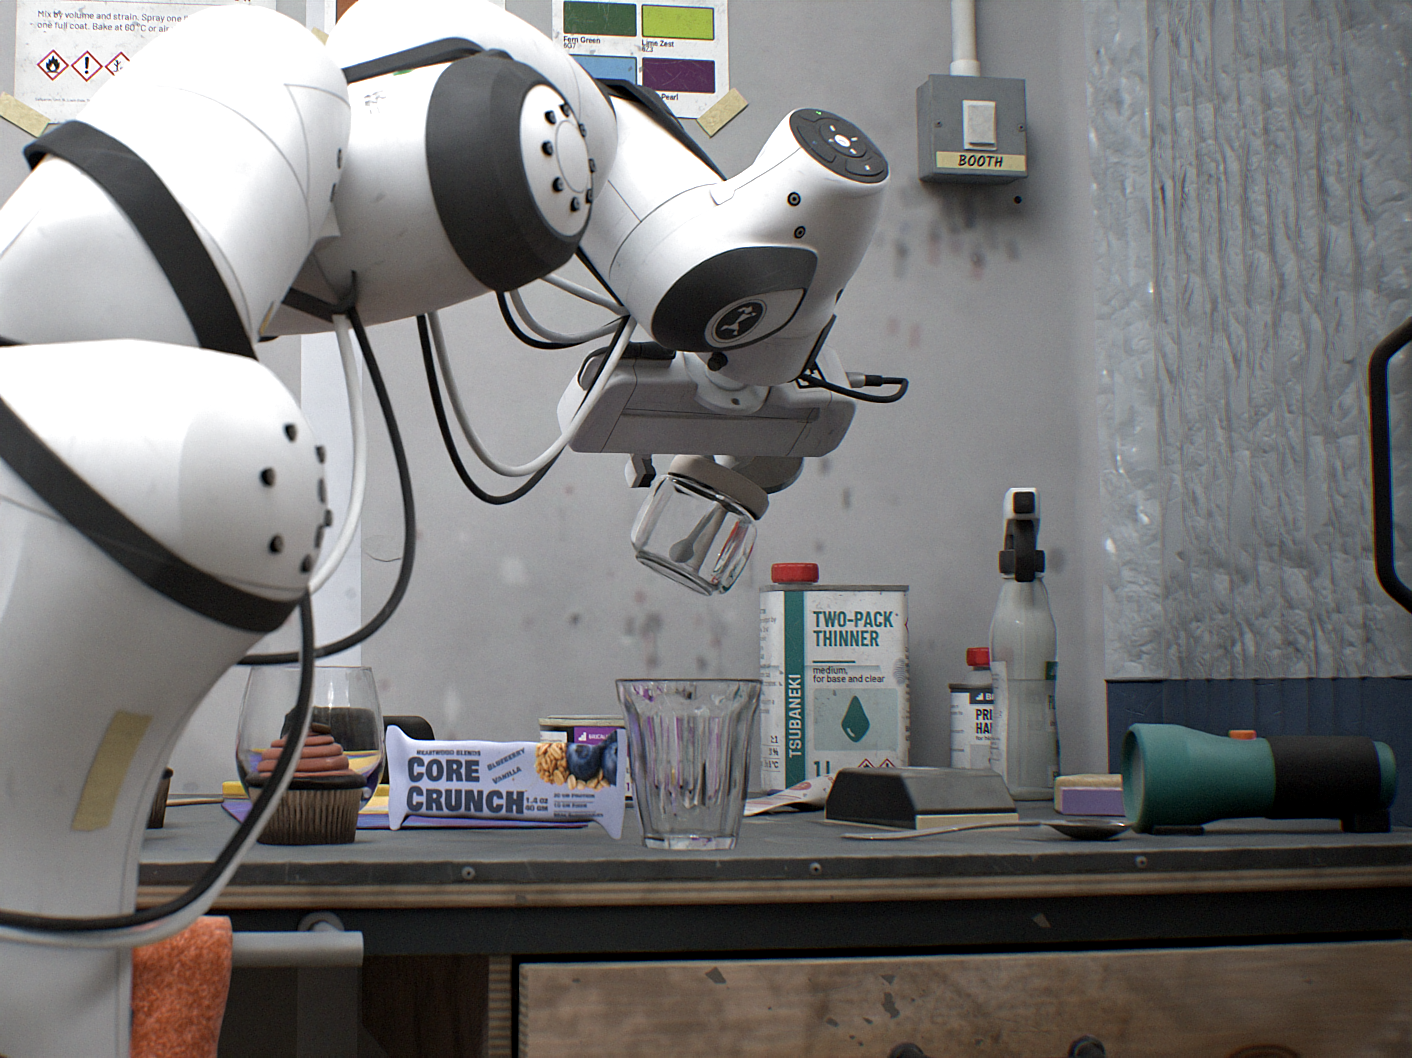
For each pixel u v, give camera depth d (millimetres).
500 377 1923
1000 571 1790
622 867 1190
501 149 1008
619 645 1915
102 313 872
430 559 1901
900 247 1980
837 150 1409
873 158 1419
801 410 1595
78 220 866
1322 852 1242
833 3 1994
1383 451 1439
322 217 969
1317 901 1262
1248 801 1328
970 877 1215
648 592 1922
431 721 1888
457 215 1015
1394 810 1457
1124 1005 1224
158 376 758
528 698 1901
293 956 1103
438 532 1904
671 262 1385
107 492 741
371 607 1890
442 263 1034
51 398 759
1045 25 2019
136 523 739
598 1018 1186
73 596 746
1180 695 1760
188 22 986
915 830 1384
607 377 1413
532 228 1019
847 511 1952
